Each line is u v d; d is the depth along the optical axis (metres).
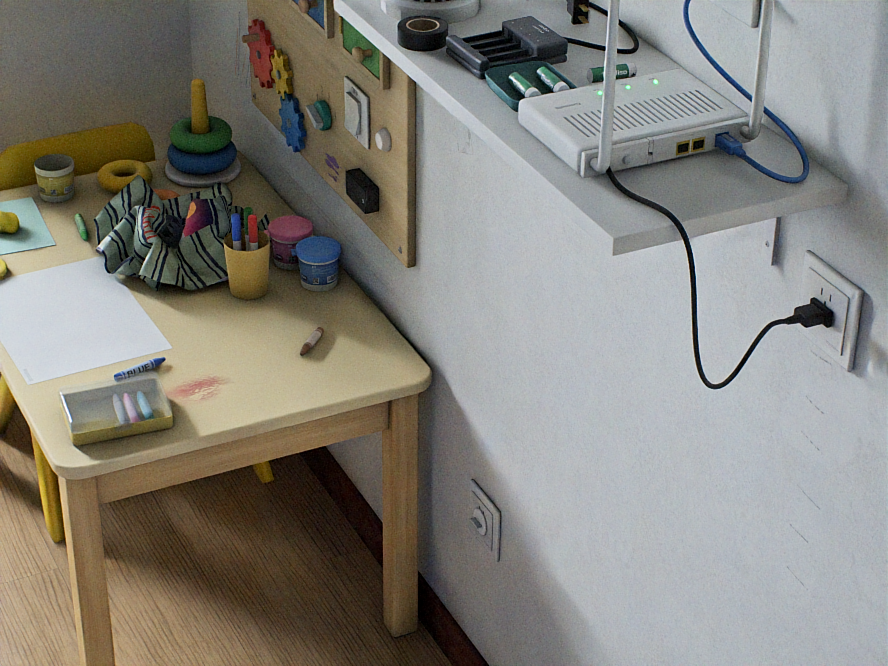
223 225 2.926
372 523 3.079
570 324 2.296
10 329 2.777
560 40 1.928
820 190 1.711
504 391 2.518
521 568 2.598
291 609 3.000
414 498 2.817
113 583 3.050
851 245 1.739
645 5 1.973
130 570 3.078
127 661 2.895
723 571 2.090
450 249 2.575
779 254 1.850
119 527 3.173
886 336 1.721
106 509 3.214
